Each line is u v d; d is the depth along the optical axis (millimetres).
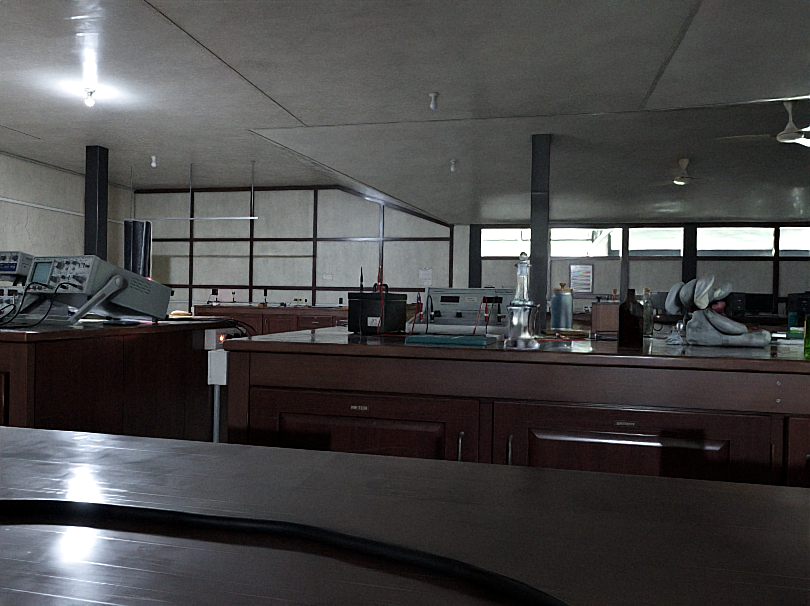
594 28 4365
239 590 227
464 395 1465
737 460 1322
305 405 1539
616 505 332
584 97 5824
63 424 1875
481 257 9929
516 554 265
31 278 2313
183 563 249
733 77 4957
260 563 251
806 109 5979
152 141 7800
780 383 1315
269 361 1574
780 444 1322
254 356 1584
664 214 8994
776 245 8982
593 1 3977
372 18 4278
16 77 5585
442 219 9835
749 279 9085
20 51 4983
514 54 4849
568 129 6672
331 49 4822
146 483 355
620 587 236
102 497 329
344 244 10461
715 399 1344
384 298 1981
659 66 5034
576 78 5338
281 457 419
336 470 389
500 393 1446
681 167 7236
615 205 8768
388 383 1506
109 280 2248
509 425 1428
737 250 13859
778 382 1315
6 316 2257
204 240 11015
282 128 7070
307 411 1538
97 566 245
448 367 1473
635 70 5130
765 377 1322
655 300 9193
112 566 245
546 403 1414
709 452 1333
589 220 9447
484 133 6885
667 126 6473
